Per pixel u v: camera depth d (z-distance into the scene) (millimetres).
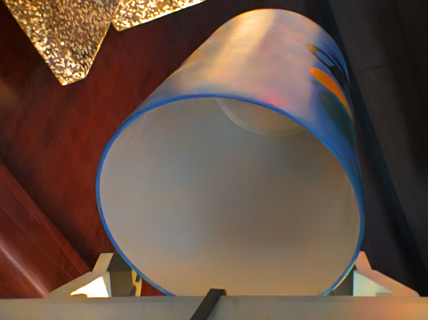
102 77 429
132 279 235
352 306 191
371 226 1352
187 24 608
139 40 499
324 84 223
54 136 362
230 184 285
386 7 1380
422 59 1451
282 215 268
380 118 1568
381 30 1415
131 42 485
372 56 1459
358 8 1387
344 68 270
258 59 216
